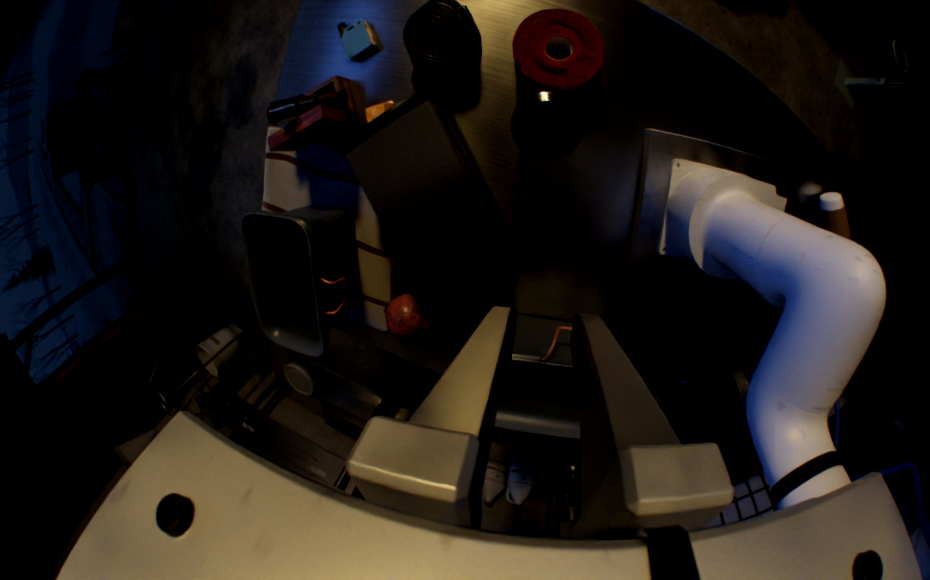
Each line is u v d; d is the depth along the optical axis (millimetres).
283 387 1865
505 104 330
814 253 119
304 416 1914
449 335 469
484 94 328
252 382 1917
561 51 284
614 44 265
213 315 1564
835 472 85
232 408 1125
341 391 1691
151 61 932
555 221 391
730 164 286
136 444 859
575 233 394
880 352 1019
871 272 78
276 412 1827
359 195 419
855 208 244
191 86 1075
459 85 326
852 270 90
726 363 441
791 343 136
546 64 268
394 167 301
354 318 534
